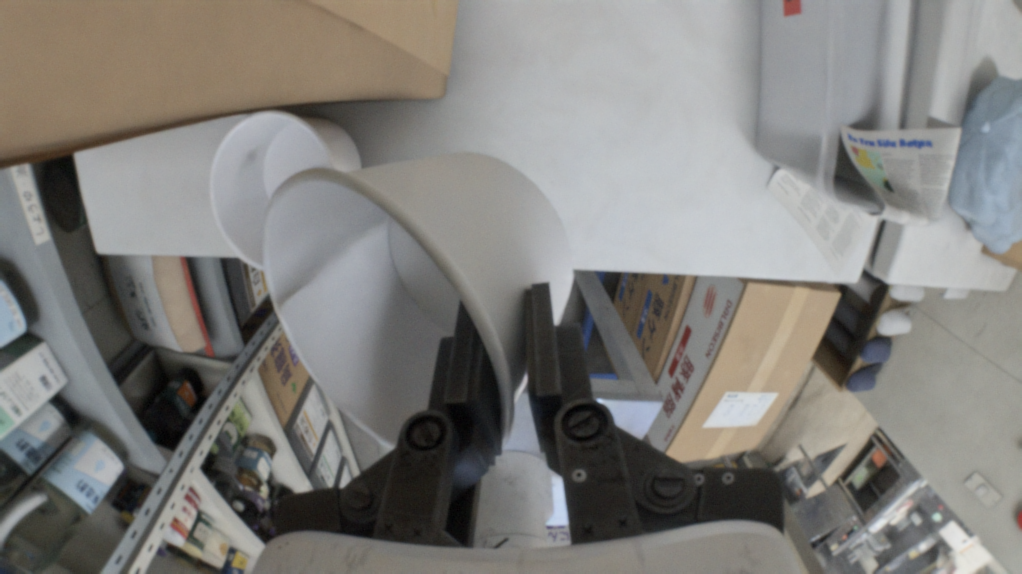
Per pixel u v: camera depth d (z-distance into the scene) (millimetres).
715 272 344
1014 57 199
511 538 407
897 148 230
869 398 1089
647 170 297
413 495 62
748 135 284
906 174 225
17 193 164
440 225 92
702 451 757
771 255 340
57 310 231
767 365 650
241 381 739
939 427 679
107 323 568
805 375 1701
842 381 1106
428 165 118
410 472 66
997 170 205
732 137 285
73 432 353
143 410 674
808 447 2143
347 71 68
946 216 336
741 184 305
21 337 241
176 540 392
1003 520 361
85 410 317
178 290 572
